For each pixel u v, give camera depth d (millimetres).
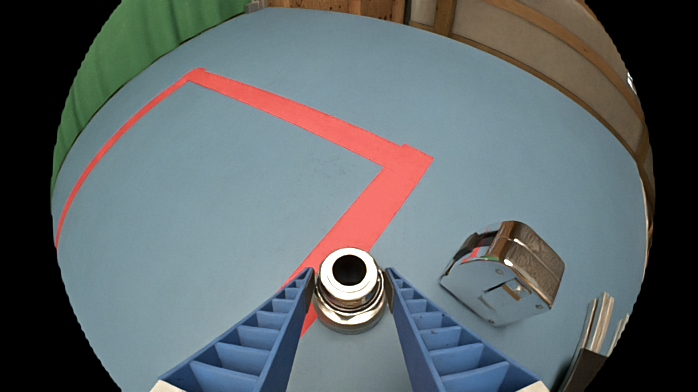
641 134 976
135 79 480
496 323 166
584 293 177
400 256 215
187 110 346
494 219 235
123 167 279
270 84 373
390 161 276
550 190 256
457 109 337
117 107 399
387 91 357
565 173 274
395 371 160
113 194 250
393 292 127
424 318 95
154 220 230
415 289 122
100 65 348
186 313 177
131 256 202
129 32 377
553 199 249
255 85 374
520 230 137
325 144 291
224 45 509
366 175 265
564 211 238
